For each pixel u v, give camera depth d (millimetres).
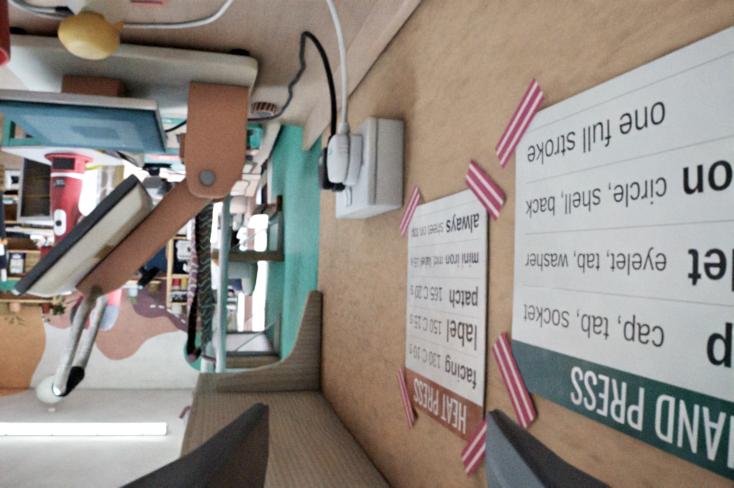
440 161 421
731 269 164
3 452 4580
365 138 508
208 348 1299
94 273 730
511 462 90
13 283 6659
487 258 336
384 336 550
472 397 344
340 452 594
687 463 179
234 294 7015
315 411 765
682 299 183
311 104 958
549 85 275
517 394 290
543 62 281
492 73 338
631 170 211
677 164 188
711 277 172
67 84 711
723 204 168
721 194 169
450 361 381
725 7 169
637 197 208
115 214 651
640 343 203
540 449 88
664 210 193
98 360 7195
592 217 235
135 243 749
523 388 284
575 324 244
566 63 260
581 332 239
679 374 183
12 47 614
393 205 504
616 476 213
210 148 753
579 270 243
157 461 4667
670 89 191
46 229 5086
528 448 88
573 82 255
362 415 623
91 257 649
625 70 219
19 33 626
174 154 2000
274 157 2023
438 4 433
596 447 227
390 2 514
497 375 319
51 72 705
